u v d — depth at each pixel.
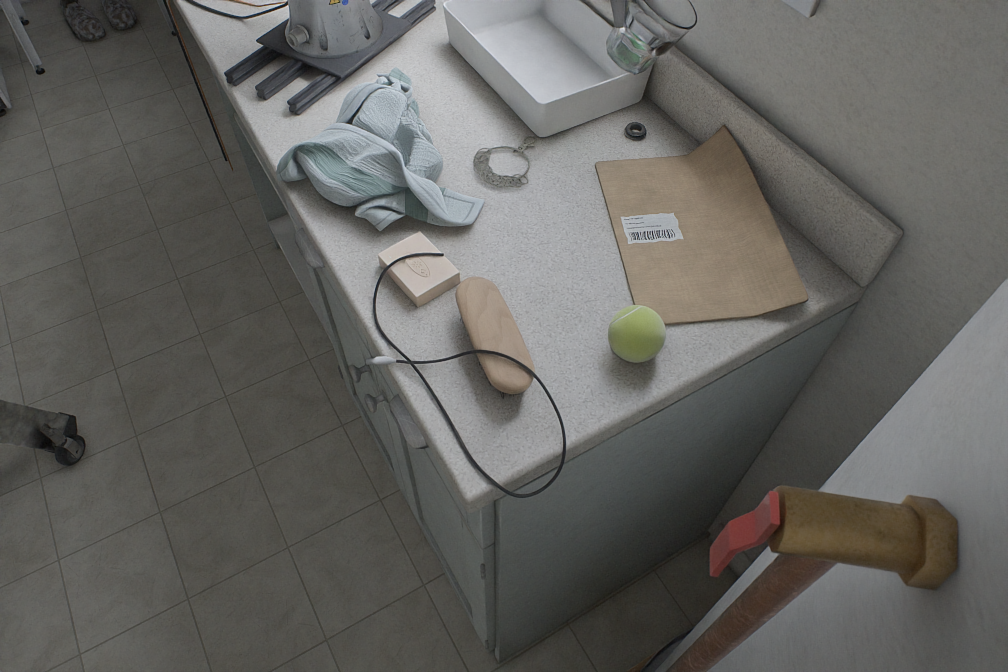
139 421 1.794
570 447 0.772
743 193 0.962
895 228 0.835
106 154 2.383
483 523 0.832
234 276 2.076
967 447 0.323
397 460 1.377
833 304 0.892
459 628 1.513
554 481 0.822
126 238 2.160
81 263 2.099
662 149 1.056
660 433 0.900
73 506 1.660
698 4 0.989
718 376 0.856
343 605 1.538
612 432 0.804
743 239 0.931
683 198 0.989
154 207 2.238
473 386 0.812
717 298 0.884
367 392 1.430
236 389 1.852
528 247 0.938
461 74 1.160
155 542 1.613
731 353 0.843
